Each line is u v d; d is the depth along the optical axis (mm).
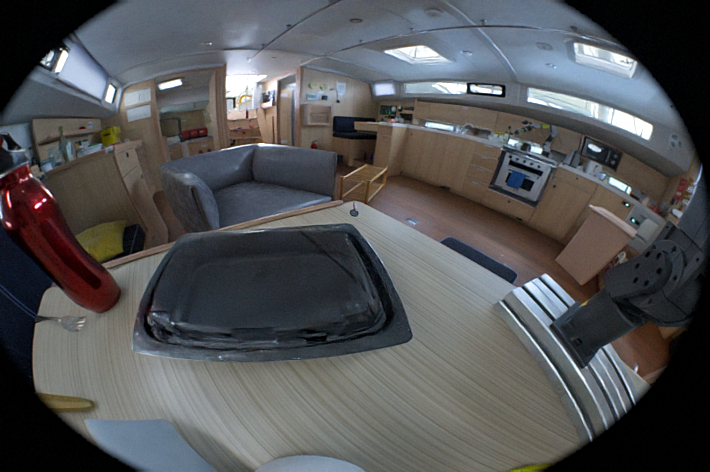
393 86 2547
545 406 61
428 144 2348
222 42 917
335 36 1068
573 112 932
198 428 61
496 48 717
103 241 513
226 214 836
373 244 285
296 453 57
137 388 74
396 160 2737
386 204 1987
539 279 178
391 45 1192
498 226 1733
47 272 72
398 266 247
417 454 53
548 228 1567
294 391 111
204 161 986
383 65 1870
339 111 2967
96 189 571
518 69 938
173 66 1146
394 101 2950
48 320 79
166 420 57
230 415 81
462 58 1146
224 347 114
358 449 63
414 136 2444
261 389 109
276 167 1072
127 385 72
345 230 241
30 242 52
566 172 1216
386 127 2382
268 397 103
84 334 96
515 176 1646
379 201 2040
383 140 2529
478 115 1991
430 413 89
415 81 2199
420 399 103
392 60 1633
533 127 1390
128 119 1379
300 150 1037
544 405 63
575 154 1119
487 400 90
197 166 959
